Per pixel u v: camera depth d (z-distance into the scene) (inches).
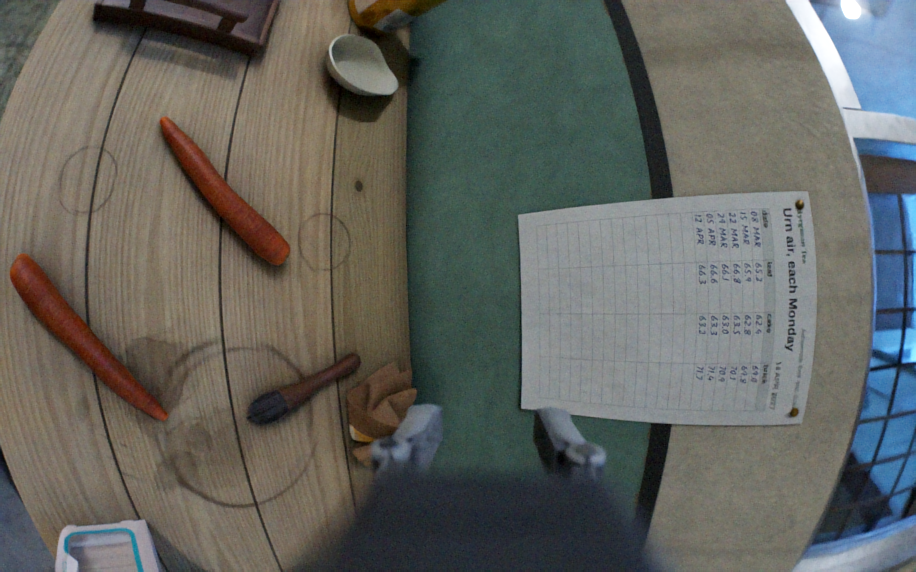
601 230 11.20
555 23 11.61
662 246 9.94
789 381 7.01
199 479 7.47
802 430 6.43
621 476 10.55
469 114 14.51
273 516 9.46
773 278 7.55
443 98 15.42
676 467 9.34
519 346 13.28
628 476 10.38
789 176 6.94
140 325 6.67
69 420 4.09
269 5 8.65
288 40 10.33
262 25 8.62
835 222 5.89
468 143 14.58
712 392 8.77
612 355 11.02
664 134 9.64
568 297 12.00
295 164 11.39
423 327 16.32
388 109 15.57
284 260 10.30
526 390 12.96
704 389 8.95
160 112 6.69
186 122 7.56
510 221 13.44
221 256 9.08
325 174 12.60
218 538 7.34
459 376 15.07
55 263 4.22
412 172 16.67
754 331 7.97
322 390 12.24
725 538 7.52
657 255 10.06
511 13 12.86
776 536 6.04
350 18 12.92
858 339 5.24
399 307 16.19
